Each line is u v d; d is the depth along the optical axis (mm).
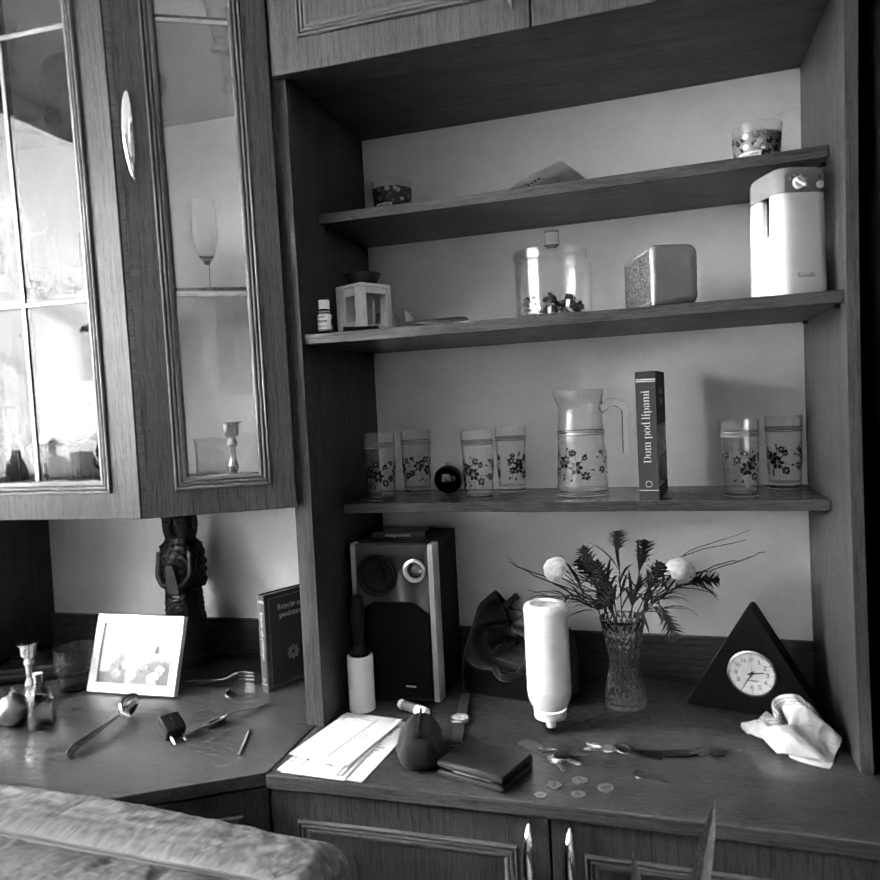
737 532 1445
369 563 1439
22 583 1825
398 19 1207
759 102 1390
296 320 1310
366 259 1612
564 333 1354
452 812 1108
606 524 1514
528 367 1539
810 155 1156
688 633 1483
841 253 1089
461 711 1368
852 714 1133
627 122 1456
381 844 1144
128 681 1556
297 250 1307
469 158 1547
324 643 1355
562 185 1262
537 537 1555
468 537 1597
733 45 1263
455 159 1555
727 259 1421
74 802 937
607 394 1498
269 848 814
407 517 1634
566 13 1134
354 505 1445
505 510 1362
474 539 1594
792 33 1235
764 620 1314
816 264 1125
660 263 1173
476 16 1172
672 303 1181
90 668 1586
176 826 861
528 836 1060
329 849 828
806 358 1375
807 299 1090
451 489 1509
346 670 1443
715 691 1338
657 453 1286
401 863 1136
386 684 1428
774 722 1203
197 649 1694
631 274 1282
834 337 1148
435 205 1326
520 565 1569
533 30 1162
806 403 1389
